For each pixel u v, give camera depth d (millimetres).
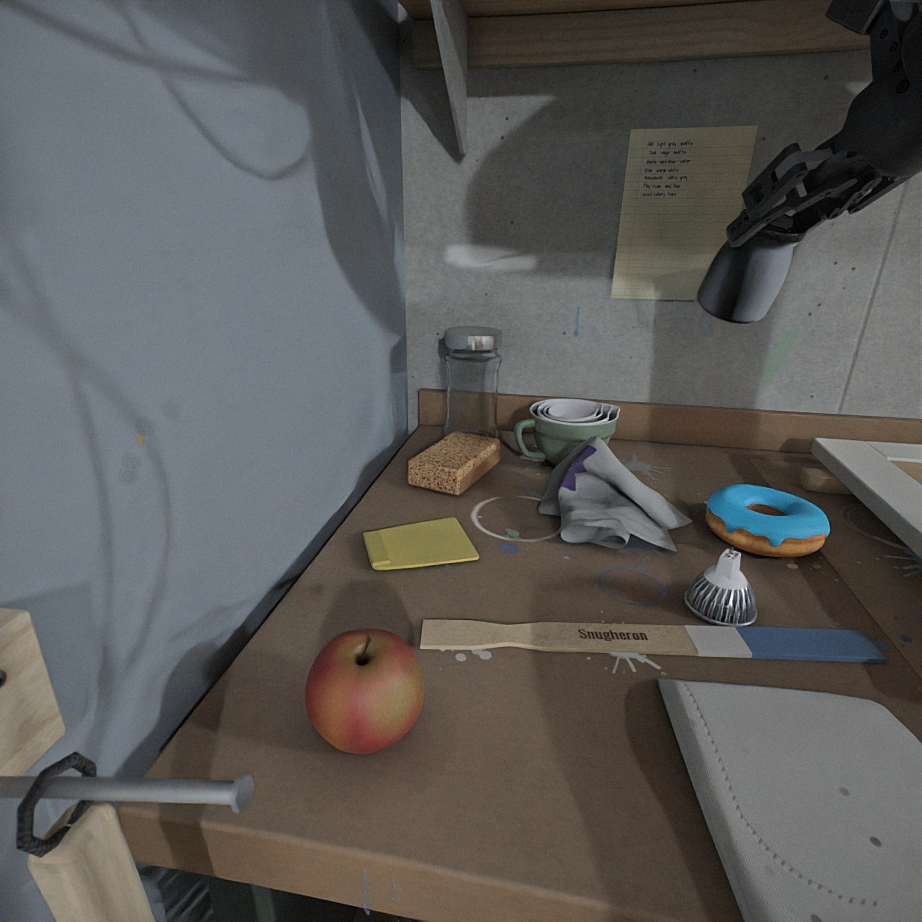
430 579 466
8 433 238
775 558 505
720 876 262
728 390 740
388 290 698
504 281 740
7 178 230
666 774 307
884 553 516
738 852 264
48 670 267
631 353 744
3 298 232
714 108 635
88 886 192
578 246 709
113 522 296
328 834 275
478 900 263
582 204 692
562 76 649
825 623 425
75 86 257
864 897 251
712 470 681
